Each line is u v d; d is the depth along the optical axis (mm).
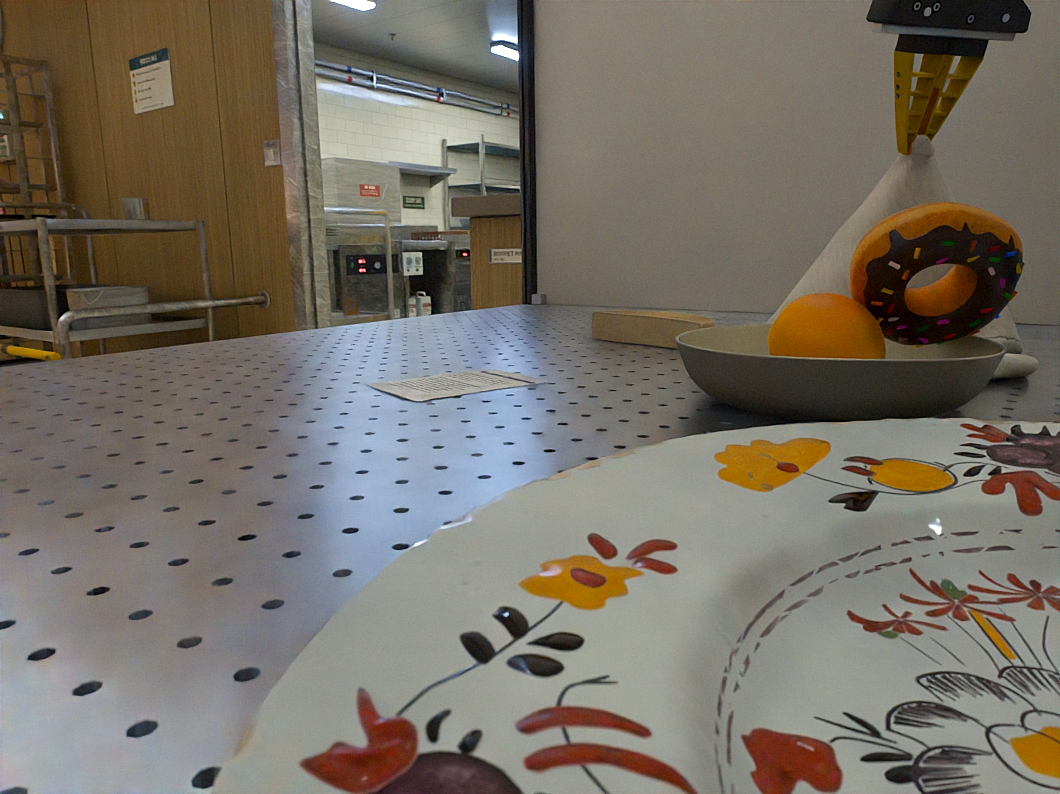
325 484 315
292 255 2585
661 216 1120
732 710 126
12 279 3265
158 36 2838
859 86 931
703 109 1053
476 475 325
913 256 415
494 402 476
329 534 260
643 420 422
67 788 137
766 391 401
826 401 386
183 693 167
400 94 6711
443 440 384
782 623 157
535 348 725
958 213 409
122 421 438
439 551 149
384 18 5372
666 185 1106
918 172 578
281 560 239
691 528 174
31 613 205
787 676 147
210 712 160
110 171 3219
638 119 1114
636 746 102
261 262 2704
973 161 874
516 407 461
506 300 1521
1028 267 860
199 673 175
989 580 187
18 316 2709
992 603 178
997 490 203
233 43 2583
